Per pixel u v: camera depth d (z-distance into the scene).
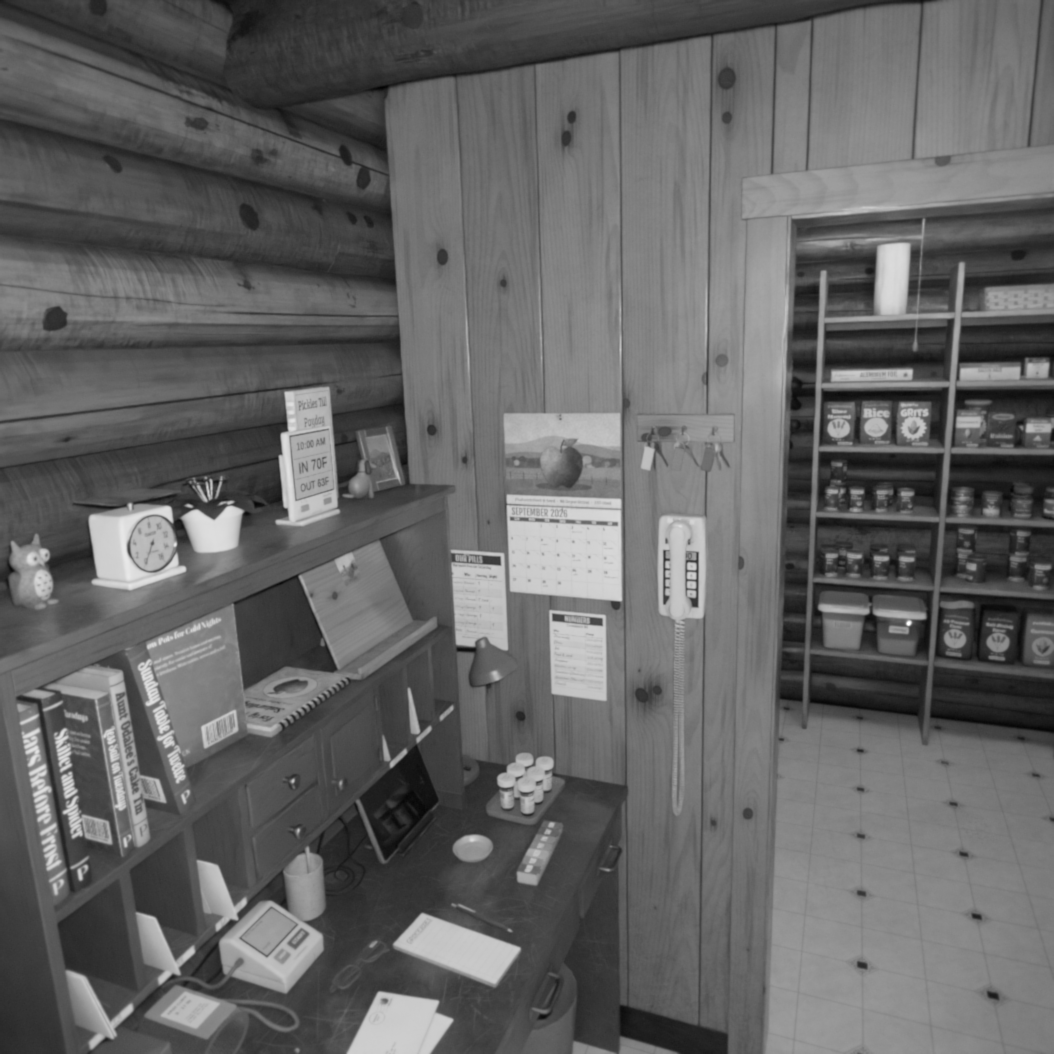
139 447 1.296
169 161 1.337
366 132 1.852
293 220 1.585
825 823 3.060
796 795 3.252
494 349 1.880
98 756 0.974
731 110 1.590
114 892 0.994
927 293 3.516
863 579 3.576
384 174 1.881
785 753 3.581
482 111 1.772
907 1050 2.085
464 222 1.841
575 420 1.839
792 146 1.564
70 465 1.175
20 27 1.057
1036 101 1.410
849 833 2.994
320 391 1.545
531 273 1.809
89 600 0.999
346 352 1.791
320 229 1.663
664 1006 2.090
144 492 1.086
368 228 1.840
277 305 1.549
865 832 2.996
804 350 3.726
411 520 1.595
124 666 1.002
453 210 1.845
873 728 3.777
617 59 1.648
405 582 1.801
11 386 1.071
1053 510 3.254
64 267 1.141
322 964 1.421
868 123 1.509
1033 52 1.397
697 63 1.595
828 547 3.697
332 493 1.467
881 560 3.535
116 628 0.958
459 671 2.105
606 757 1.998
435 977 1.382
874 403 3.481
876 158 1.516
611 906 2.014
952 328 3.271
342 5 1.313
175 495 1.339
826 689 4.016
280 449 1.581
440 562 1.757
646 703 1.927
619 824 1.925
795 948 2.444
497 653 1.891
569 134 1.714
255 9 1.386
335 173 1.714
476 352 1.898
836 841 2.950
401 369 1.983
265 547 1.238
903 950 2.421
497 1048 1.243
